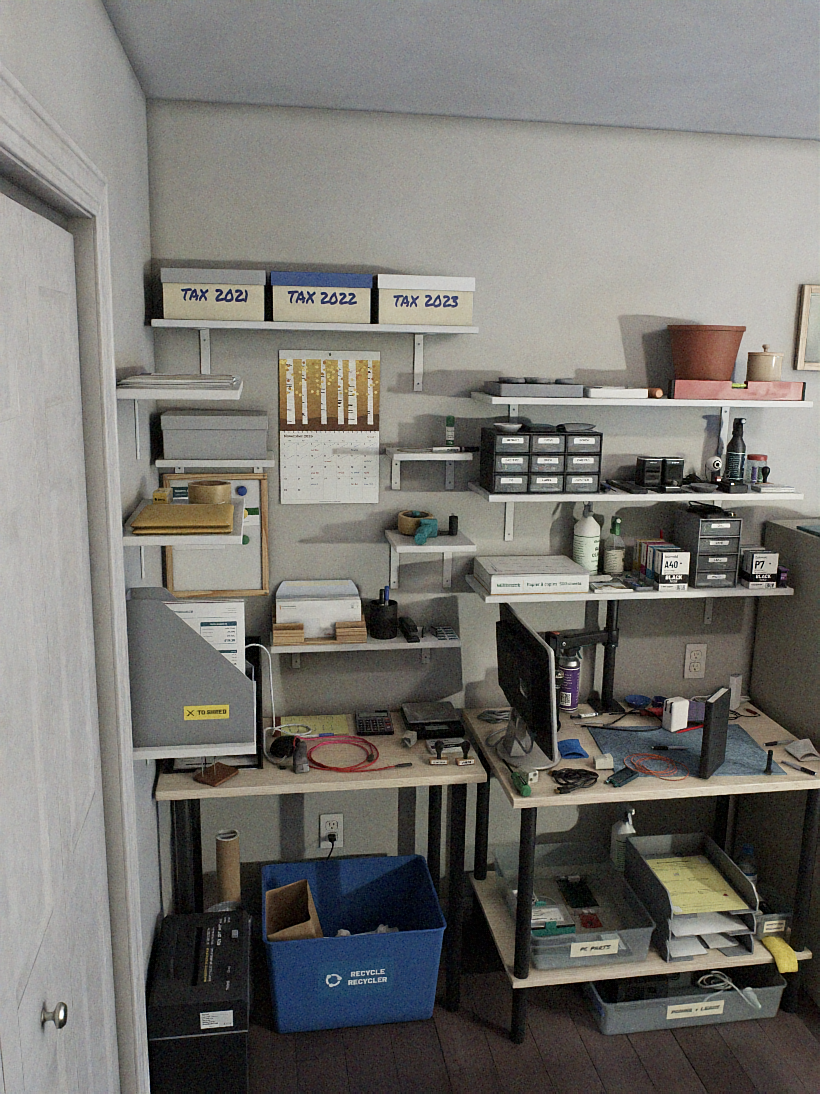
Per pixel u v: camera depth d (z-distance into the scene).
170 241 2.517
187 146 2.476
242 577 2.728
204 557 2.698
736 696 2.941
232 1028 2.105
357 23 1.832
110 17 1.819
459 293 2.437
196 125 2.469
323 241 2.582
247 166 2.510
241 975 2.171
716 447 2.896
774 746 2.678
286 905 2.771
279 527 2.724
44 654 1.343
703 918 2.653
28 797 1.243
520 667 2.452
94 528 1.712
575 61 2.047
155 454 2.559
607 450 2.840
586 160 2.653
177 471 2.639
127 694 1.851
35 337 1.316
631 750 2.625
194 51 2.028
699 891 2.675
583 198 2.674
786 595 2.844
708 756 2.435
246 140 2.497
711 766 2.463
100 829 1.777
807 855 2.569
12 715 1.171
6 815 1.141
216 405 2.625
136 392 1.761
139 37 1.938
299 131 2.514
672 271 2.760
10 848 1.154
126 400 2.006
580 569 2.674
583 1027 2.605
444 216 2.621
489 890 2.904
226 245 2.543
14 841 1.168
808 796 2.548
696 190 2.722
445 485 2.777
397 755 2.573
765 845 2.981
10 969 1.131
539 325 2.728
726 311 2.812
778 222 2.782
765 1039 2.569
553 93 2.311
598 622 2.951
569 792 2.373
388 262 2.622
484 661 2.915
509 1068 2.451
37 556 1.310
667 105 2.398
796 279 2.827
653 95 2.307
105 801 1.821
